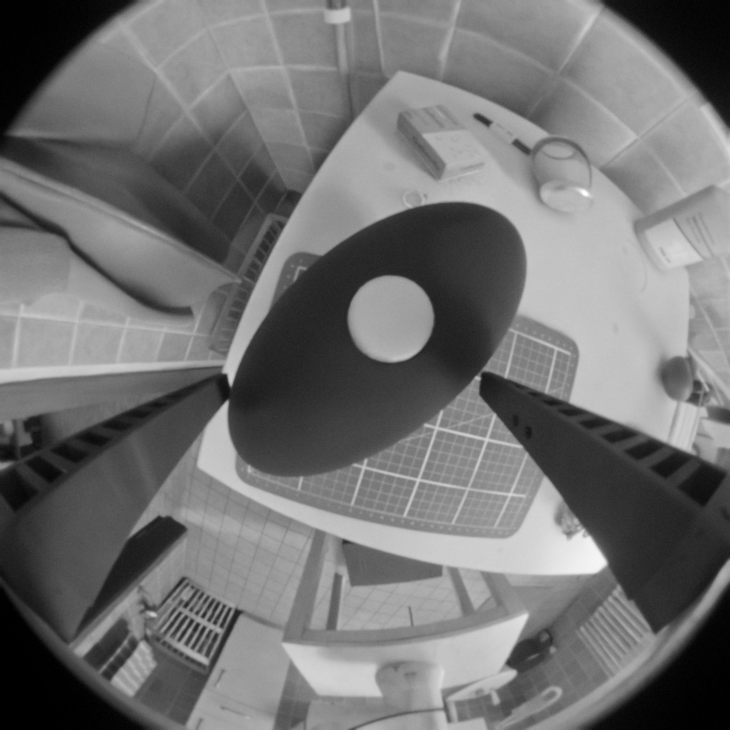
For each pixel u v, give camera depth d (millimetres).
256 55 265
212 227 541
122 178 229
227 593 1121
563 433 53
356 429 75
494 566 245
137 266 362
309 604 445
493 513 240
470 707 652
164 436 56
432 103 235
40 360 234
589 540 244
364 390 70
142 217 285
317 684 321
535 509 243
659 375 240
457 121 204
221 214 642
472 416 238
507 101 264
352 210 238
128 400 1100
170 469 57
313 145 596
